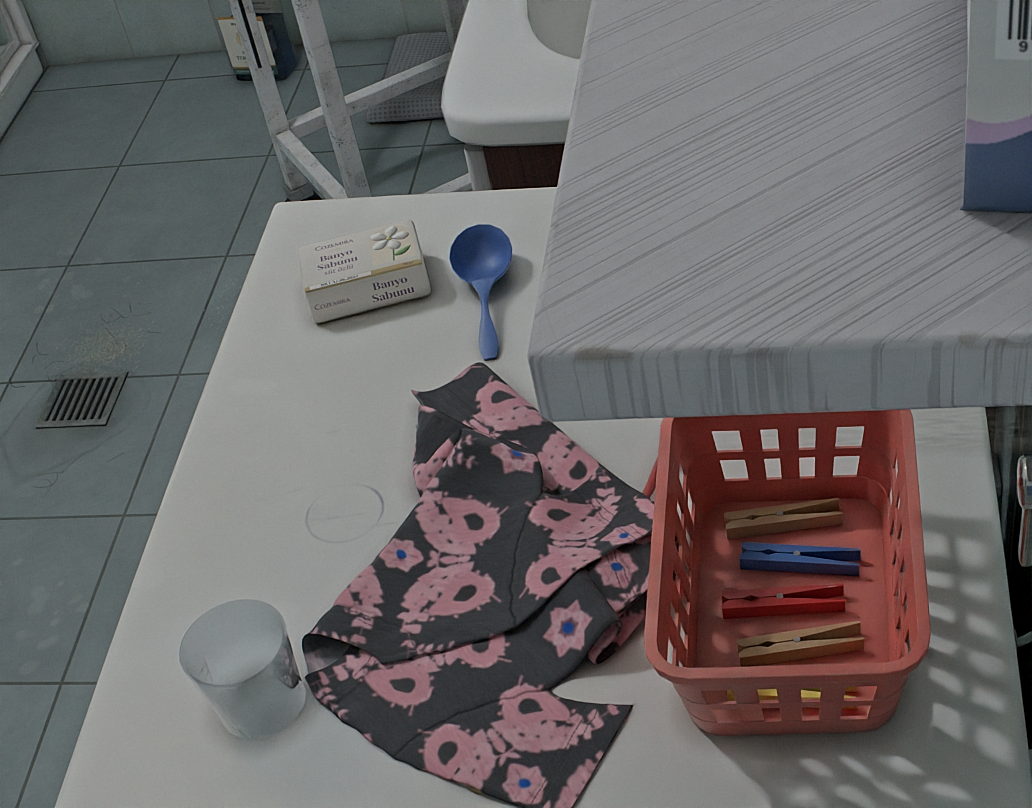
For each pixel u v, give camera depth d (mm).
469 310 1120
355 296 1111
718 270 294
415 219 1202
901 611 852
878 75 338
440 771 841
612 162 321
